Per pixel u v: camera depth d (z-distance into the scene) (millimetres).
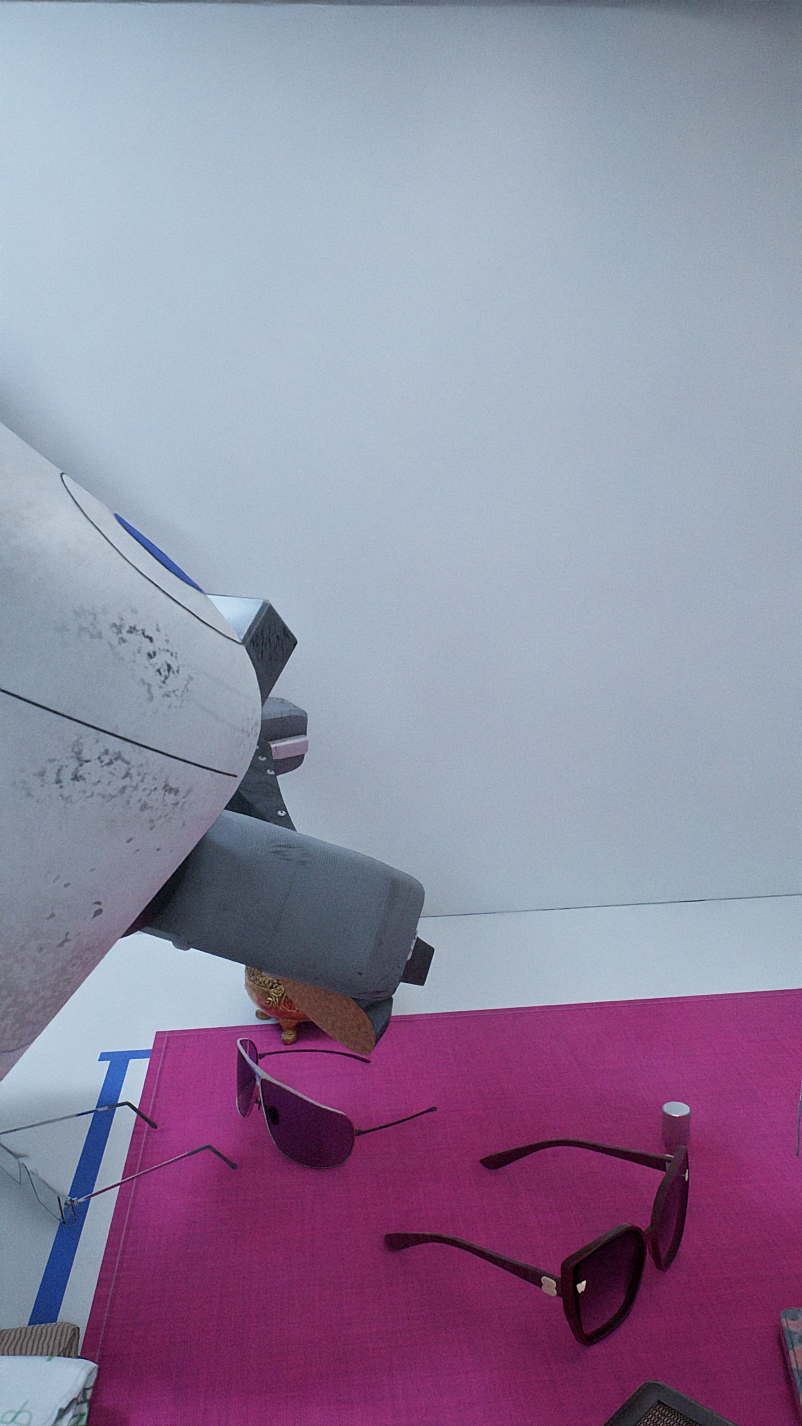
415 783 1266
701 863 1317
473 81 1130
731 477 1232
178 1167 828
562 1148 839
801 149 1172
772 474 1236
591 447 1212
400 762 1259
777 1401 605
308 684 1233
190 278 1141
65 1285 709
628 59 1140
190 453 1174
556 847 1296
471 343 1179
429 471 1201
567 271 1174
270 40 1106
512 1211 768
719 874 1322
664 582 1248
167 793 186
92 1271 722
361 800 1264
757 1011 1045
